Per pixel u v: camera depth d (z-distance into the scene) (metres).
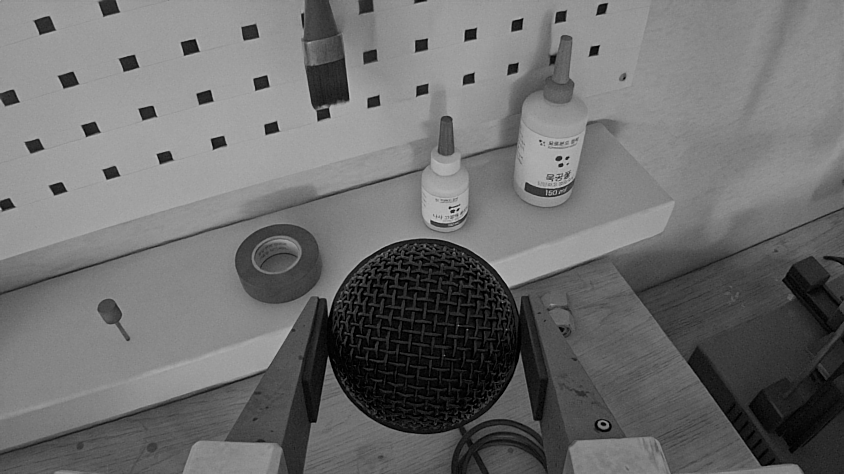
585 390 0.132
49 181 0.386
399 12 0.398
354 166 0.509
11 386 0.398
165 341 0.422
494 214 0.496
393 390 0.144
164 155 0.433
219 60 0.375
